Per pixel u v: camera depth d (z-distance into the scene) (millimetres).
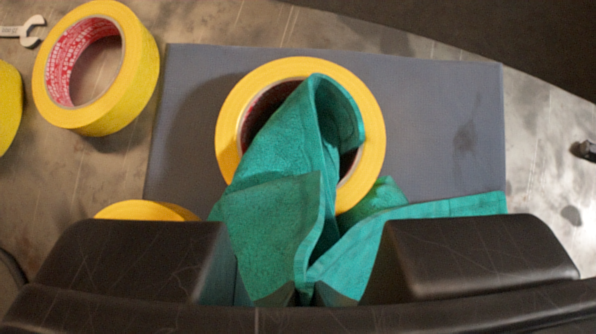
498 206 251
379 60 271
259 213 178
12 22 294
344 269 180
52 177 272
